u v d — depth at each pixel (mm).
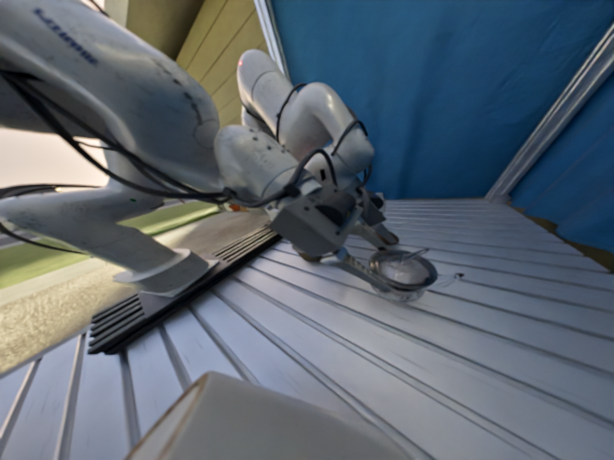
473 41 341
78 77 88
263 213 2996
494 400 132
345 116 170
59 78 90
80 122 115
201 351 215
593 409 120
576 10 275
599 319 171
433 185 600
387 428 134
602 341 154
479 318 193
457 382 146
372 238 225
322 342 199
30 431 167
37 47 80
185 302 303
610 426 117
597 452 104
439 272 272
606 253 336
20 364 249
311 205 136
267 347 205
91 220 209
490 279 241
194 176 151
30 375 229
